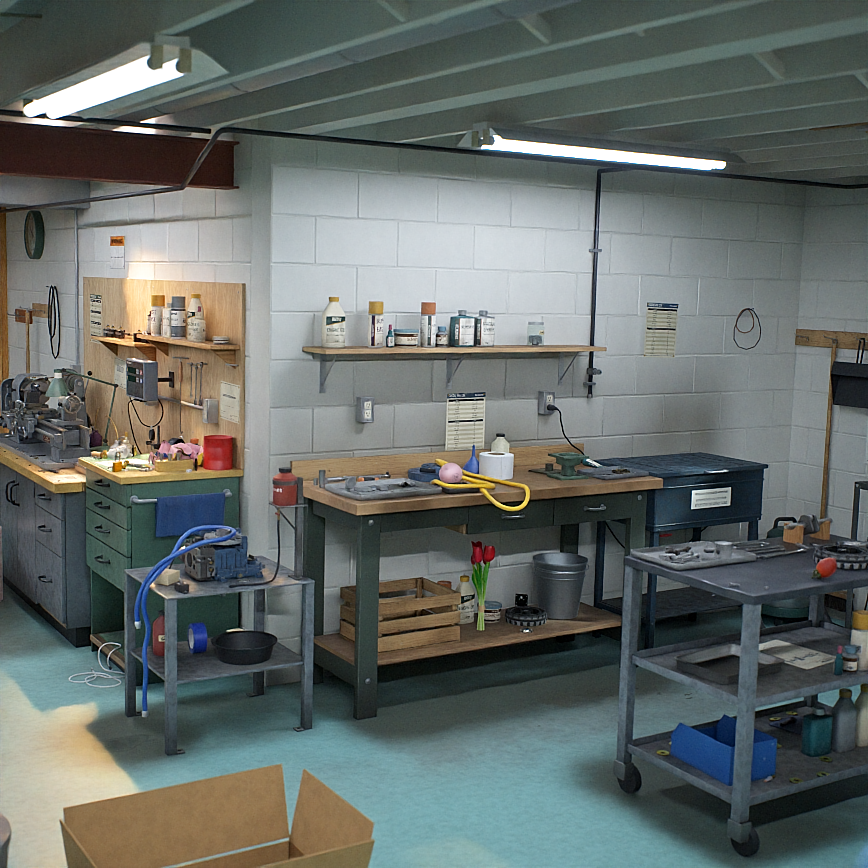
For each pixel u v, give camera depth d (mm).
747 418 6788
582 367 6130
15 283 8783
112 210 6895
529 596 6124
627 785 4372
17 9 3896
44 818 4052
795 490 6972
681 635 6369
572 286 6037
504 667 5764
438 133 4954
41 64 3882
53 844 3871
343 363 5416
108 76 3259
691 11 2614
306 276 5272
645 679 5644
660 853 3920
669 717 5156
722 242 6533
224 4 2662
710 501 6032
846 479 6670
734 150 5252
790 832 4097
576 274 6047
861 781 4538
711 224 6476
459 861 3830
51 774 4406
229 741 4762
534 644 6142
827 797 4387
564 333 6045
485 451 5852
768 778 4093
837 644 4575
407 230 5508
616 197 6117
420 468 5455
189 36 3910
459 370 5744
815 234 6774
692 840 4018
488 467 5534
